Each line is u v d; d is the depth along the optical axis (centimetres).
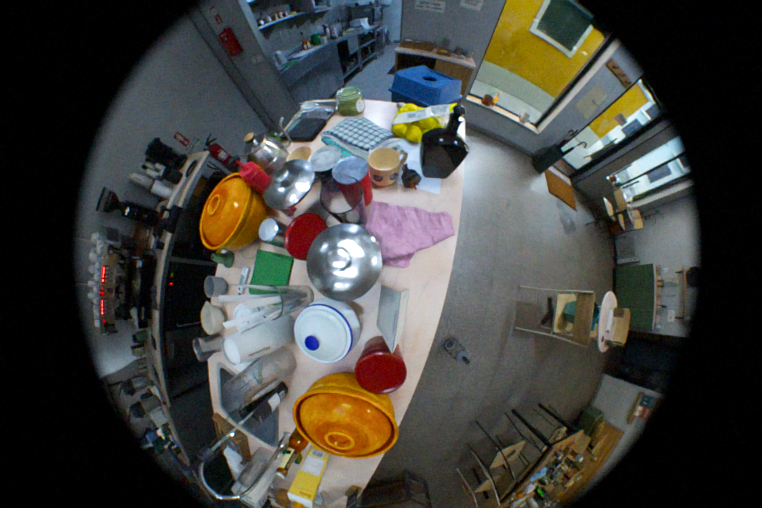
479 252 138.6
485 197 149.6
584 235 143.3
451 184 42.6
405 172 37.8
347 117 47.8
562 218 147.3
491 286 132.6
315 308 28.4
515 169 159.2
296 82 106.4
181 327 58.1
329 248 23.4
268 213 41.2
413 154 44.6
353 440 16.7
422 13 47.1
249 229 31.4
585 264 134.7
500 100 197.3
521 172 158.7
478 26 44.7
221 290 33.1
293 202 26.1
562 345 115.3
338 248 21.8
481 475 74.8
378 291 37.3
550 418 90.0
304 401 21.2
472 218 144.9
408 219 39.4
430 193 41.9
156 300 39.1
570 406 88.8
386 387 24.1
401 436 102.5
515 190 152.6
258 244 39.4
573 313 70.6
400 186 42.3
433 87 75.2
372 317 36.1
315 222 29.9
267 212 41.3
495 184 153.2
